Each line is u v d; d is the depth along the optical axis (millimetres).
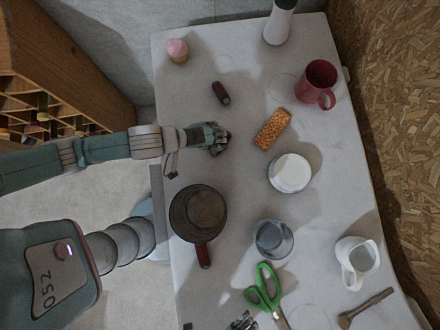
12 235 327
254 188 642
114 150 461
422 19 529
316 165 652
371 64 691
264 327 573
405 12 561
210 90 700
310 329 571
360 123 796
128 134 449
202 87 702
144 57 1088
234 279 597
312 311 579
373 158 751
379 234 613
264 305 575
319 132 670
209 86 702
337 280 592
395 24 586
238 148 664
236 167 654
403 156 618
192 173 652
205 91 699
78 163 501
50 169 447
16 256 321
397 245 686
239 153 661
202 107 690
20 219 1459
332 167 650
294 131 671
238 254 609
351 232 615
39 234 382
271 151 661
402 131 609
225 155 661
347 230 617
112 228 795
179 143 486
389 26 603
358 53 744
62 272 390
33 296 325
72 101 843
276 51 722
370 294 585
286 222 623
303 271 598
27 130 1018
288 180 599
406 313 579
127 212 1461
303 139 667
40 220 1456
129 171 1511
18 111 868
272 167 618
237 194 639
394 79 610
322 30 735
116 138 459
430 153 539
